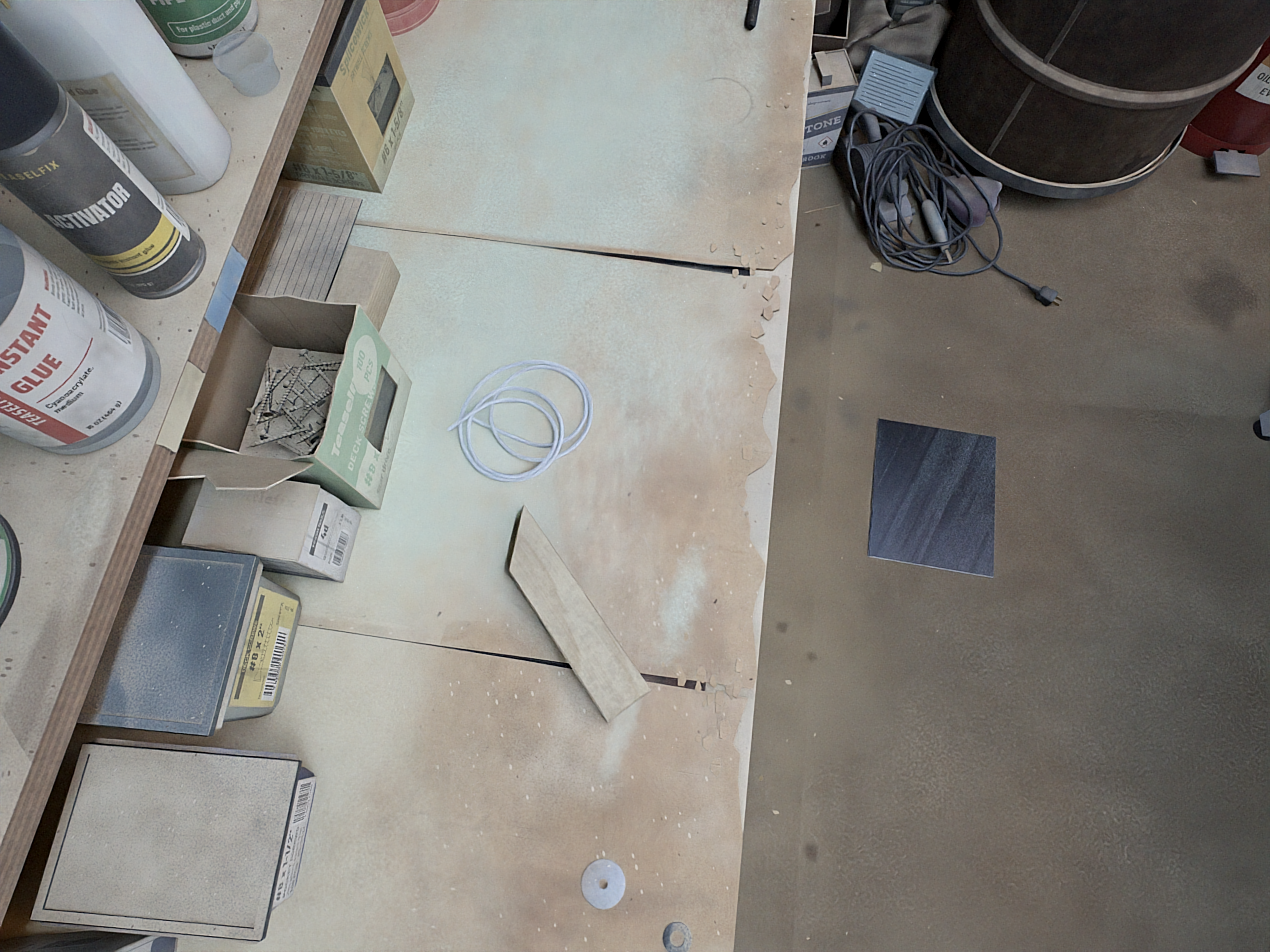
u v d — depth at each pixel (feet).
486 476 2.051
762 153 2.412
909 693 4.541
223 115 1.476
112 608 1.199
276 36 1.544
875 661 4.606
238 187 1.417
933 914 4.150
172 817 1.567
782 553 4.836
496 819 1.766
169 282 1.311
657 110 2.472
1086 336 5.346
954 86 5.371
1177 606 4.703
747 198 2.354
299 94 1.531
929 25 5.455
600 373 2.152
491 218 2.334
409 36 2.590
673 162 2.403
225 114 1.476
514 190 2.369
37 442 1.167
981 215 5.467
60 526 1.197
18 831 1.072
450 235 2.317
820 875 4.218
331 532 1.848
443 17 2.620
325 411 1.937
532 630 1.911
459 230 2.322
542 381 2.145
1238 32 4.188
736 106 2.475
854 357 5.304
